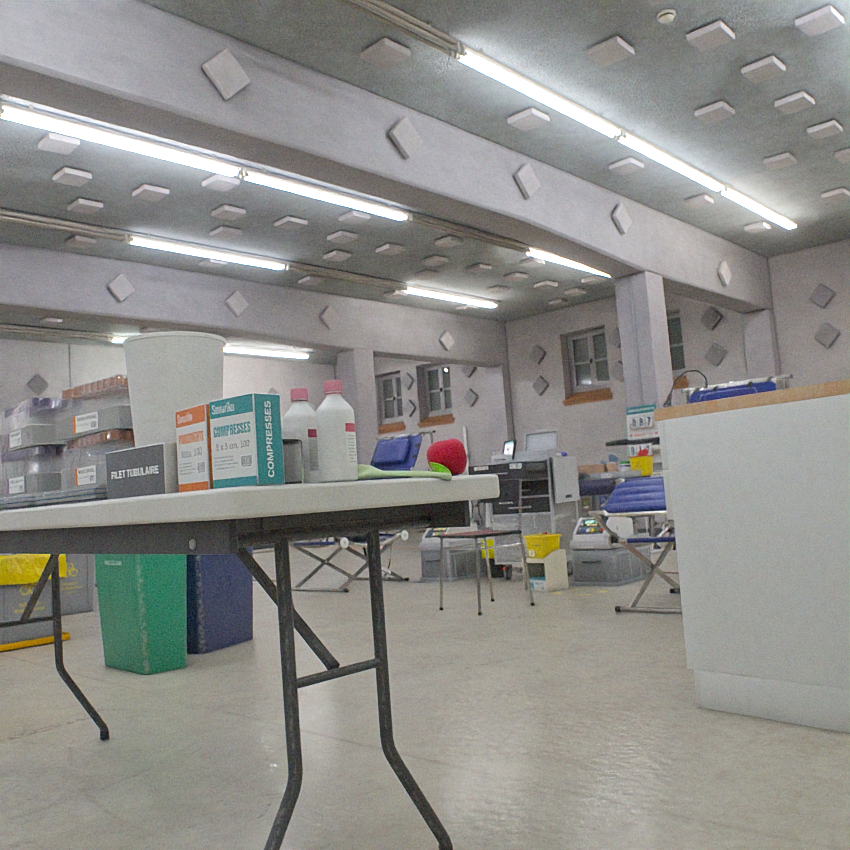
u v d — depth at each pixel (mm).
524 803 1831
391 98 7136
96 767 2301
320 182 8922
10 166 7855
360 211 9924
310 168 6758
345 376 14123
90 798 2043
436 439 18425
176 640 3720
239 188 8911
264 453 1193
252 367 19093
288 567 1379
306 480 1365
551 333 16315
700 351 14145
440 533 6829
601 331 15835
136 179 8439
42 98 5244
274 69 6259
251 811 1896
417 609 5156
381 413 20056
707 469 2468
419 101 7229
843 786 1761
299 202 9472
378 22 5952
